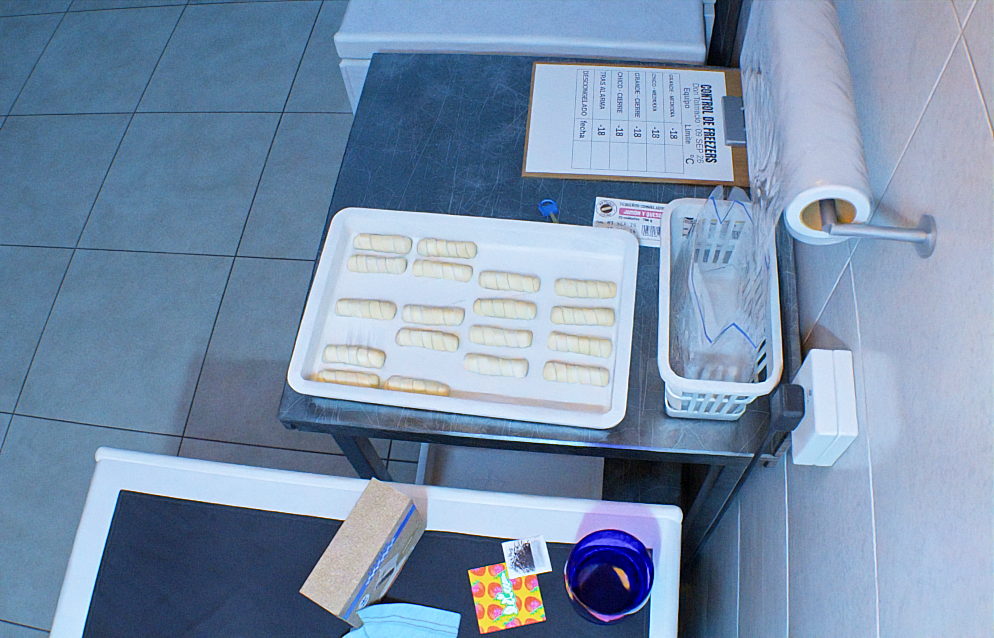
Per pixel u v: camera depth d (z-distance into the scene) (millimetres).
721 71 1210
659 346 853
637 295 1033
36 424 1960
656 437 941
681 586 1695
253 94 2472
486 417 965
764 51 1097
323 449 1893
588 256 1060
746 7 1380
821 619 735
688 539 1328
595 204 1105
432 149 1168
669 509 874
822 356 725
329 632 826
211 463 928
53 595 1740
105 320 2102
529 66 1239
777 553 940
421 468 1623
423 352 1007
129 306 2118
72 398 1992
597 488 1583
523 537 868
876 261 674
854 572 660
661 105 1180
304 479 912
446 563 858
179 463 928
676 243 991
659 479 1661
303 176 2295
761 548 1027
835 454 729
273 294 2109
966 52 497
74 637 830
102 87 2551
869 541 633
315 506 897
